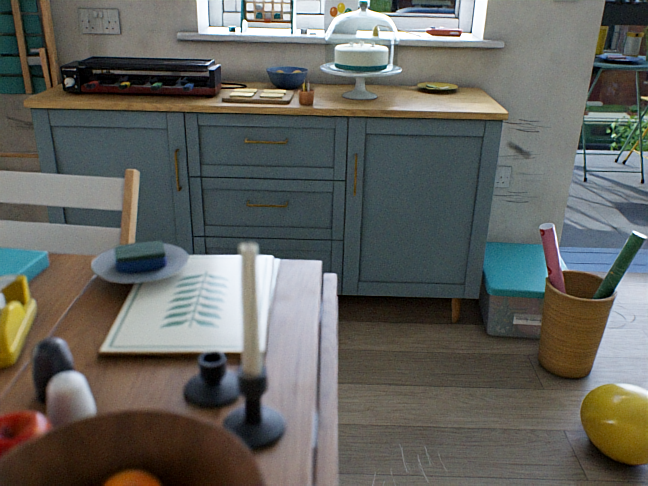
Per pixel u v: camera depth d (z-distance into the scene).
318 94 2.175
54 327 0.870
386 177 2.084
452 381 2.023
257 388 0.652
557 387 2.007
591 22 2.286
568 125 2.439
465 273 2.222
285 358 0.813
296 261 1.076
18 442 0.566
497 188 2.547
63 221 2.158
